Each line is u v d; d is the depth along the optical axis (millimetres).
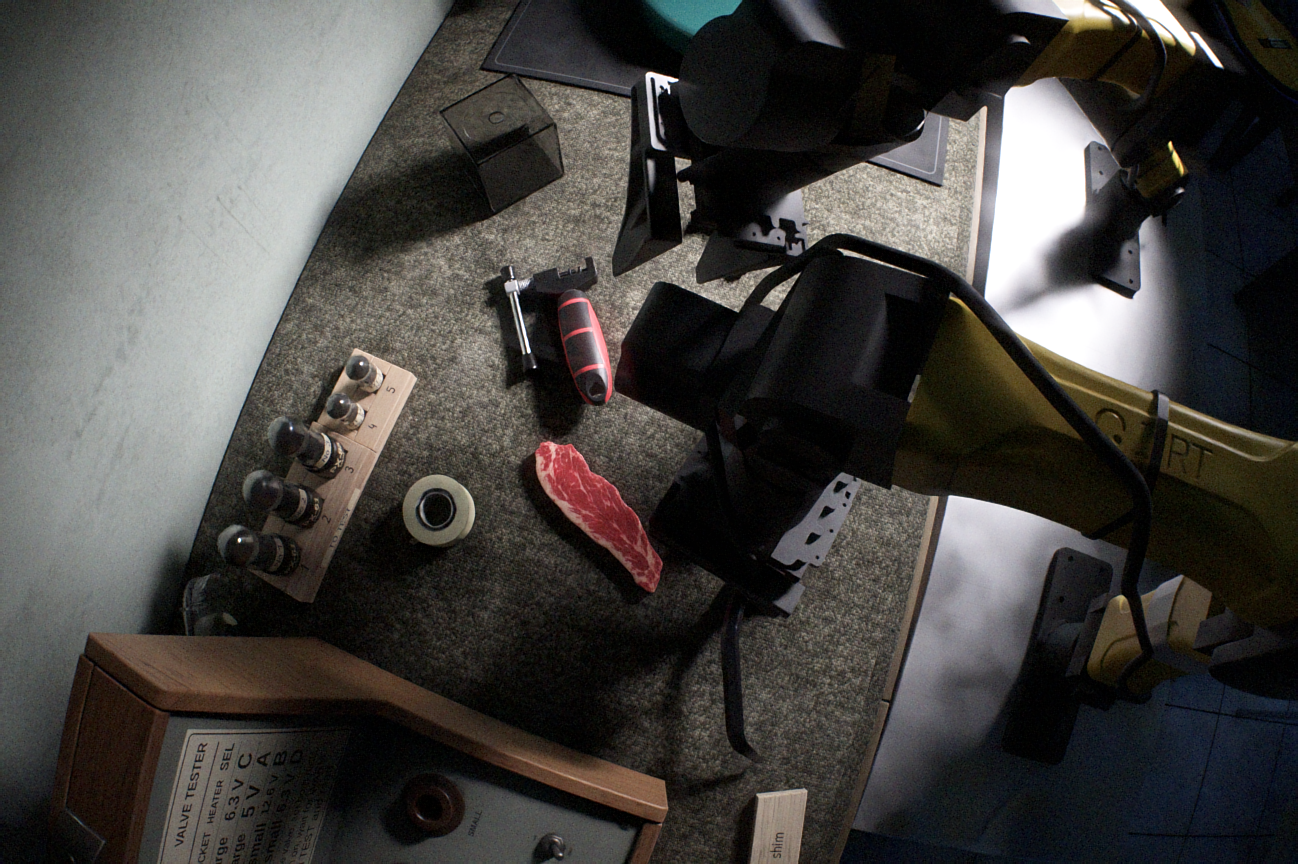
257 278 556
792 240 424
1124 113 383
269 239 556
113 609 451
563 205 636
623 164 648
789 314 277
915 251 627
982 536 612
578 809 422
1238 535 188
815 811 500
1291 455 188
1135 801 537
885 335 254
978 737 563
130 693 252
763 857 479
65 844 218
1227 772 1188
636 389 349
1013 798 546
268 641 432
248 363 579
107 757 242
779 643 536
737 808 501
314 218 614
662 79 386
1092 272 681
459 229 629
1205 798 1175
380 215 634
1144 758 549
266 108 487
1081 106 426
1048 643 561
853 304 259
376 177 646
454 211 634
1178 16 1224
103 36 298
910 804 548
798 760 511
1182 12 1208
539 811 421
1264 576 184
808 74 266
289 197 564
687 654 534
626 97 670
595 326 578
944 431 232
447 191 641
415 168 648
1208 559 204
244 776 316
